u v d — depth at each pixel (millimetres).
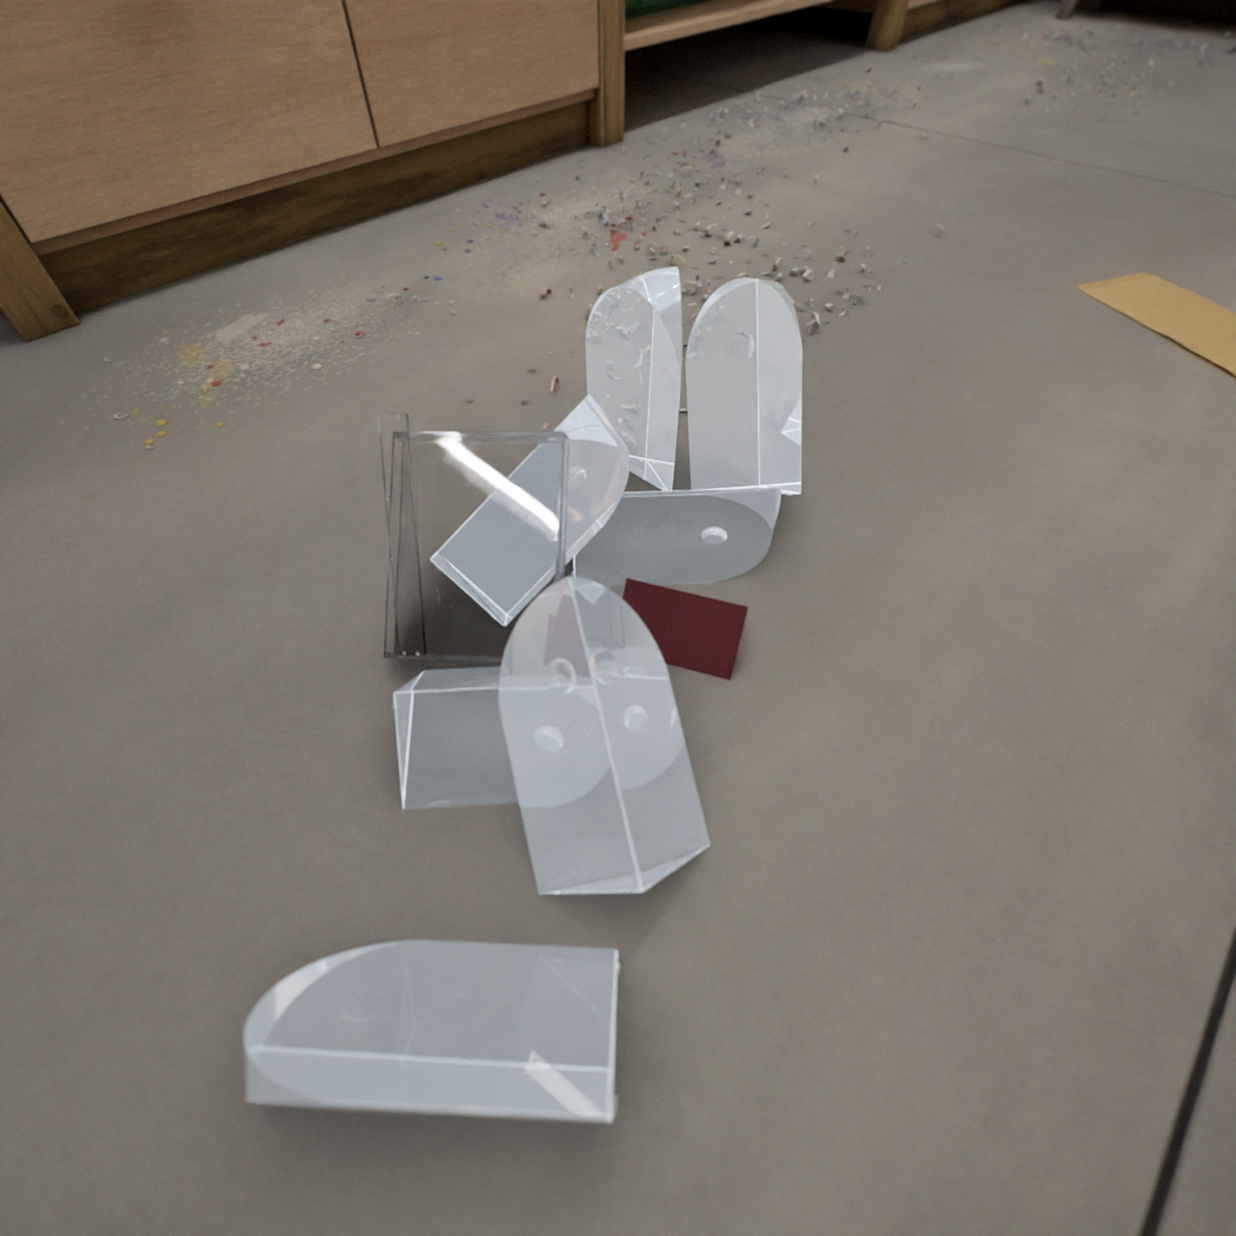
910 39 2084
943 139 1427
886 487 682
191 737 499
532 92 1220
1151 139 1419
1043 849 441
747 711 511
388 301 955
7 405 788
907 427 750
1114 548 623
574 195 1224
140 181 882
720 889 426
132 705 518
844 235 1099
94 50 787
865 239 1088
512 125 1266
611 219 1149
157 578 605
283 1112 353
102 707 517
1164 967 396
